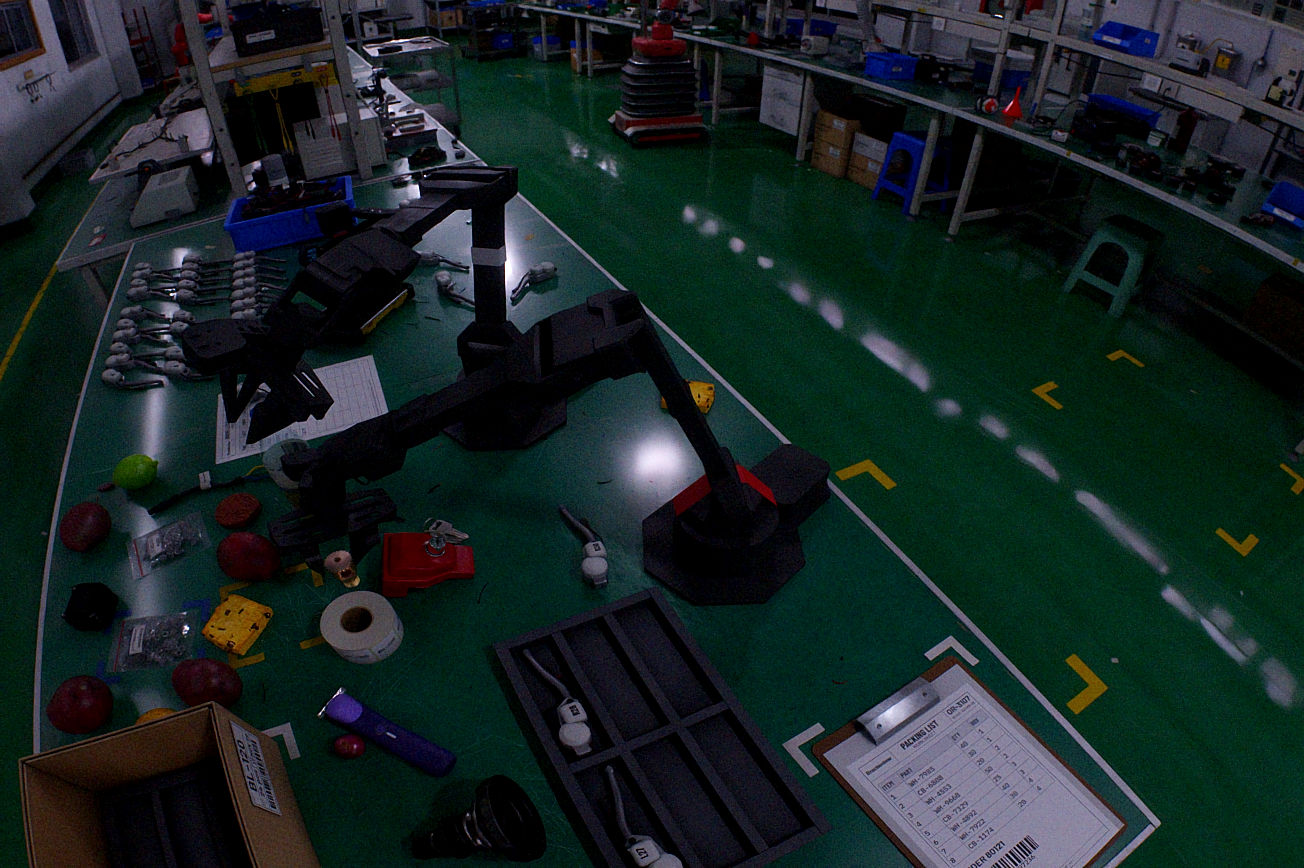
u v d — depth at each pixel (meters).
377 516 0.753
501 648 0.723
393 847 0.550
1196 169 2.398
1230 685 1.325
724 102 5.134
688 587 0.807
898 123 4.777
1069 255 3.320
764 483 0.888
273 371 0.588
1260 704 1.261
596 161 4.286
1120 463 2.022
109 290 3.074
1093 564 1.696
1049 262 3.231
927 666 0.715
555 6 6.880
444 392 0.633
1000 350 2.553
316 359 1.208
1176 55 2.148
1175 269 3.278
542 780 0.619
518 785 0.592
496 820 0.506
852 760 0.625
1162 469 1.990
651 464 0.991
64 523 0.793
